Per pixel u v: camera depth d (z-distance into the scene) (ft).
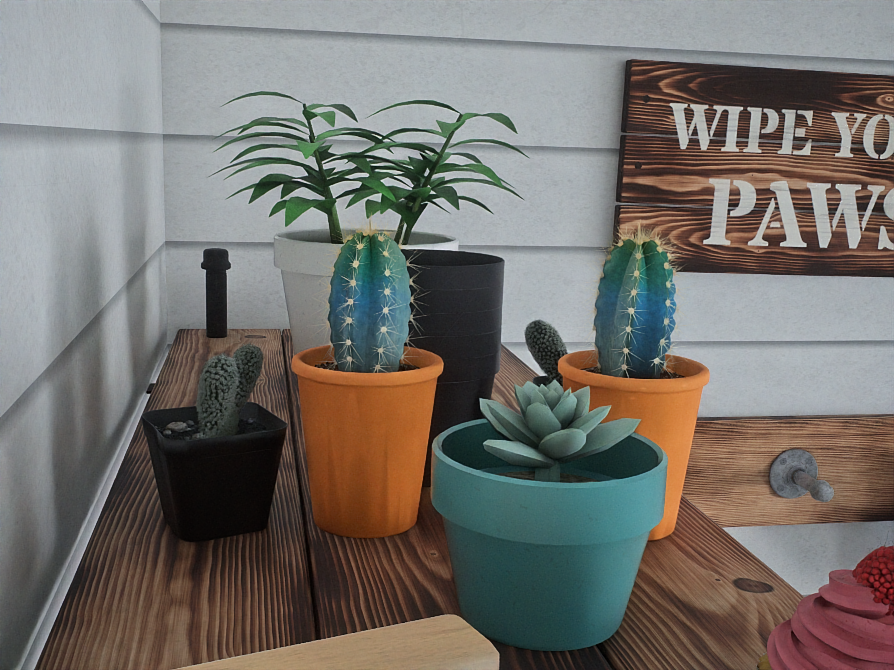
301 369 1.657
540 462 1.340
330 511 1.703
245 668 1.045
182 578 1.526
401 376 1.623
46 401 1.574
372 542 1.687
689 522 1.825
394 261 1.686
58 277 1.673
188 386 2.707
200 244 3.592
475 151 3.705
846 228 3.973
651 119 3.744
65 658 1.282
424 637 1.123
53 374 1.629
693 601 1.503
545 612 1.310
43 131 1.561
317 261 2.469
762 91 3.800
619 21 3.708
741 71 3.770
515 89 3.688
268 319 3.688
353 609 1.442
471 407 1.945
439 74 3.628
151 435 1.684
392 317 1.668
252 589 1.496
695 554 1.680
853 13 3.865
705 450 4.041
